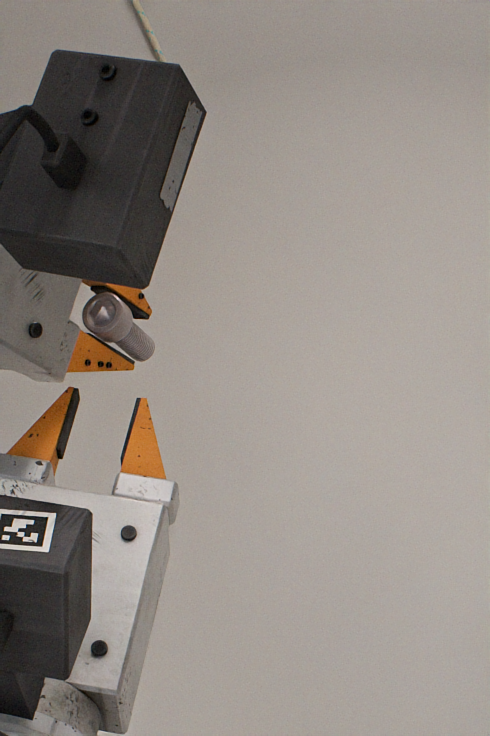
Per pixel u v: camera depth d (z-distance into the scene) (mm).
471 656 909
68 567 511
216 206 947
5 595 518
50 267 544
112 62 530
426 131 952
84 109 524
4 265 629
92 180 520
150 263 539
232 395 931
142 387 933
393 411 929
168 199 540
